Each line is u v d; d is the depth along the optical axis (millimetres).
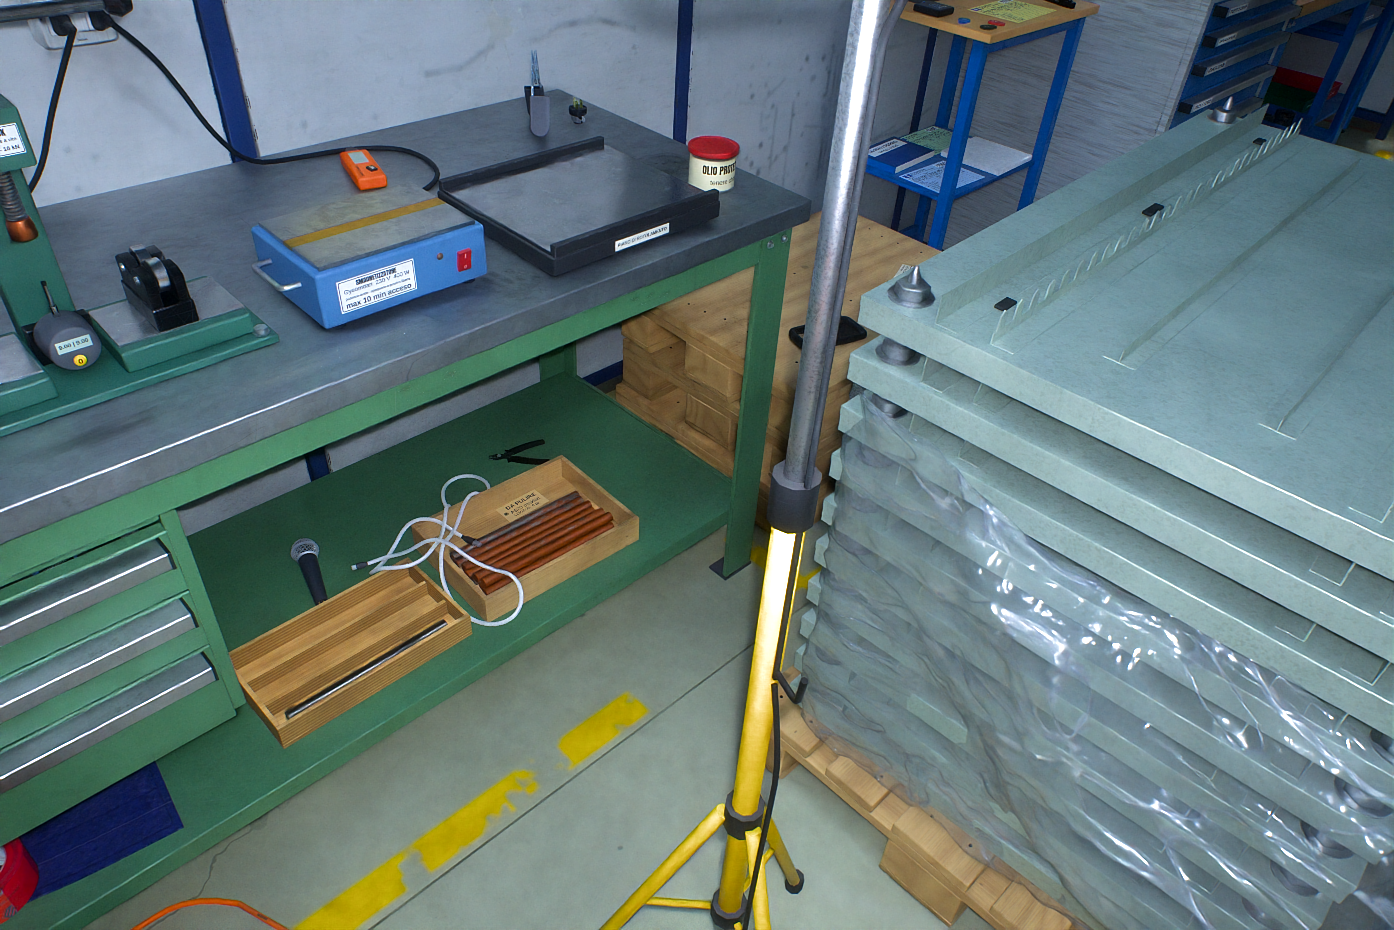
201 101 1587
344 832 1665
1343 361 1174
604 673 1965
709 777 1792
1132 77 2735
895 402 1271
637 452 2211
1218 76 2824
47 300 1161
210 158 1639
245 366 1192
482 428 2246
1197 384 1117
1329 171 1688
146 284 1127
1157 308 1256
